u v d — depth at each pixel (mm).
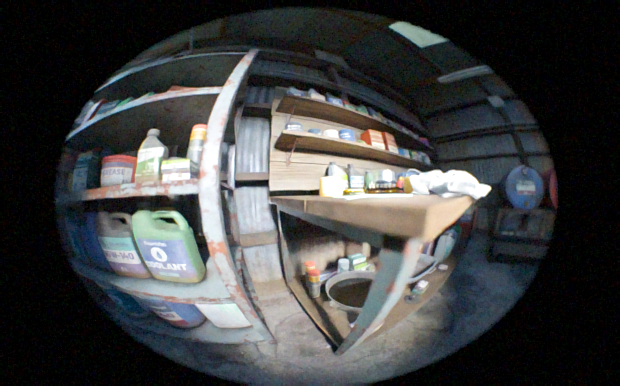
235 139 587
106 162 134
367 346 203
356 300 478
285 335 339
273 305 612
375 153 819
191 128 385
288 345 258
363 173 940
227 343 186
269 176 698
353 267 749
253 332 298
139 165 181
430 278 538
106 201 370
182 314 227
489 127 690
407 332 226
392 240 144
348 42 616
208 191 227
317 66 924
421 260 774
